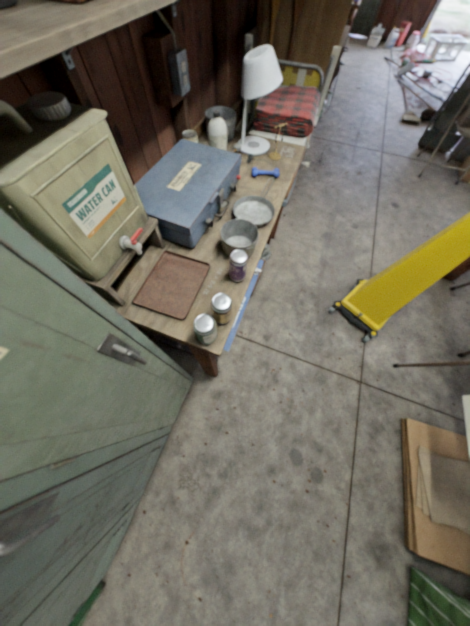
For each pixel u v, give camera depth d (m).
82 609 0.838
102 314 0.354
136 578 0.981
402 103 3.325
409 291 1.152
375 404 1.341
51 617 0.551
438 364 1.179
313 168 2.481
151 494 1.117
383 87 3.589
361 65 4.033
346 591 0.977
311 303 1.661
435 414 1.323
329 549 1.039
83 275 0.597
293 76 1.450
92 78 0.690
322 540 1.053
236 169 0.944
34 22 0.317
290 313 1.617
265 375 1.406
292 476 1.166
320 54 1.471
